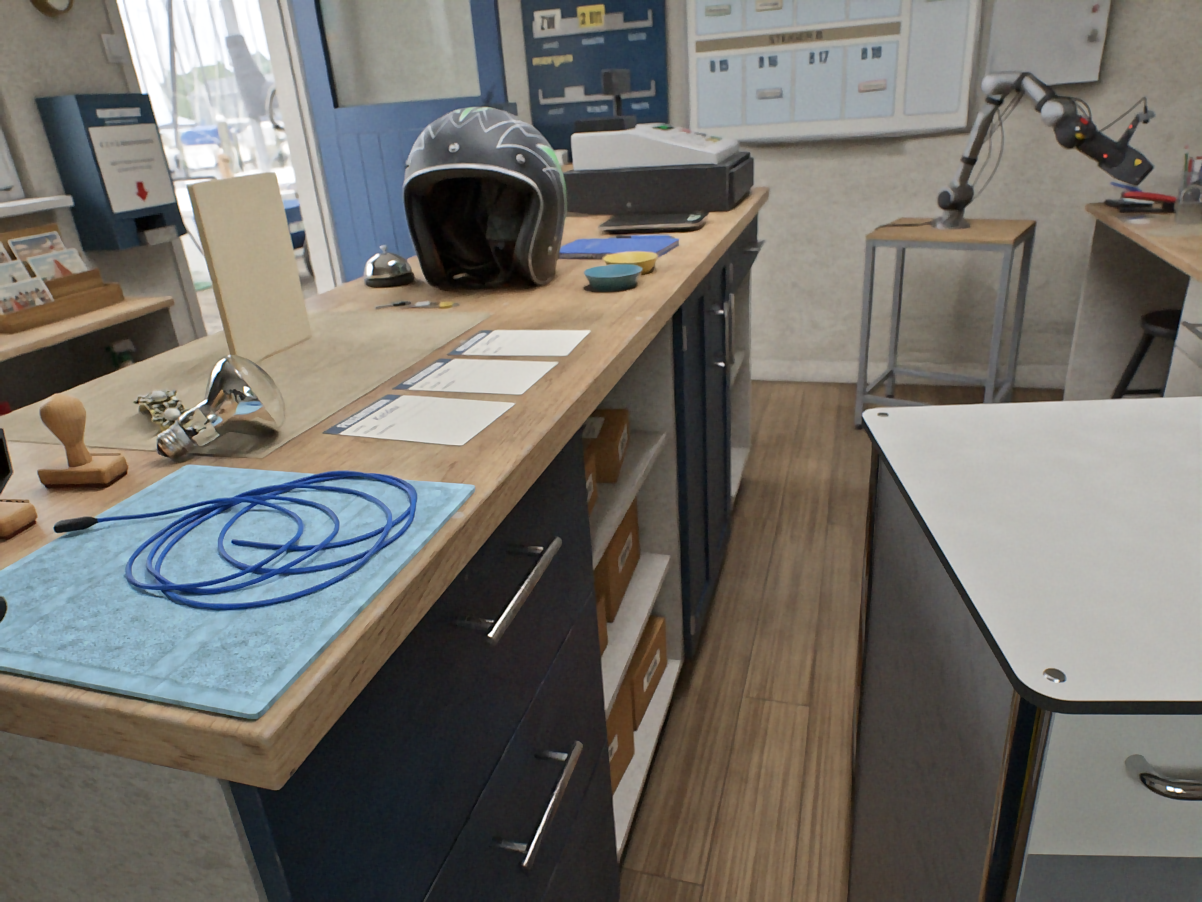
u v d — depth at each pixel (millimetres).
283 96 3512
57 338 1984
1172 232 2197
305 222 3730
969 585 529
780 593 2052
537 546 716
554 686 863
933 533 592
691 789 1496
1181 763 464
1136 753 464
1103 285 2820
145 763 436
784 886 1302
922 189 3068
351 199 3582
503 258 1279
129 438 765
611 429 1340
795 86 3039
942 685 627
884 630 806
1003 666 465
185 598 485
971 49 2832
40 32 2356
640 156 1906
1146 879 621
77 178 2418
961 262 3130
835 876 1312
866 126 3023
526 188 1197
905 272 3203
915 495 647
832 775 1503
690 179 1882
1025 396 3159
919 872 708
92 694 419
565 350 932
